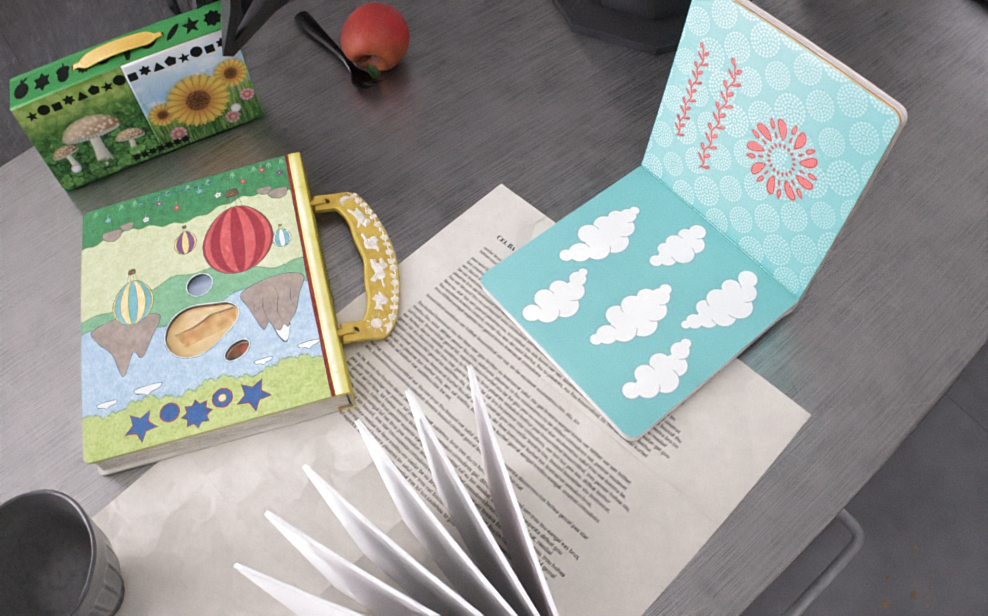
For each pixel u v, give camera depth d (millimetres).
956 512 1390
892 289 575
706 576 468
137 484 505
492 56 719
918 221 609
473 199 627
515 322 561
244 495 501
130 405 510
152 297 556
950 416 1495
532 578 359
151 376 521
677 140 580
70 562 455
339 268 595
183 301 554
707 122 548
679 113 566
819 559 1357
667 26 725
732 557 474
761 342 553
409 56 722
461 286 583
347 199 618
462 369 547
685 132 570
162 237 586
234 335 537
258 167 620
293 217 591
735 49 499
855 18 749
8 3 1412
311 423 528
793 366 543
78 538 453
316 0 776
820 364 543
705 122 550
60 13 1507
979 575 1323
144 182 649
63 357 559
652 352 539
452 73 707
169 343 538
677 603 460
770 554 474
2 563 418
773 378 538
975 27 747
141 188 646
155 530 488
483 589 338
